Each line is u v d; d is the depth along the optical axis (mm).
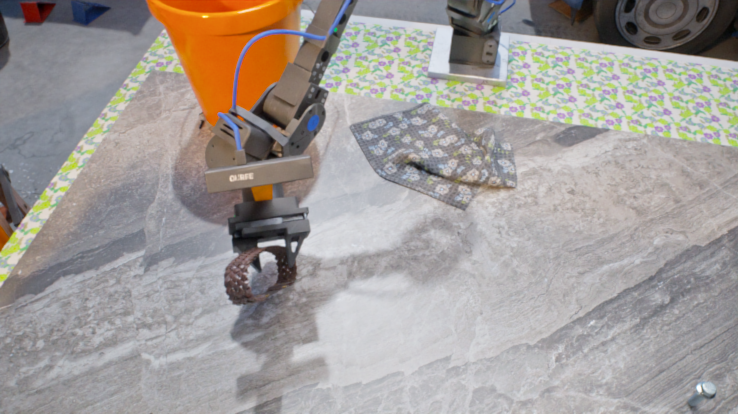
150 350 784
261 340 794
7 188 1332
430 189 970
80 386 750
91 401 737
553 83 1164
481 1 1023
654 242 904
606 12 2483
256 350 785
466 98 1132
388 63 1204
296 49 979
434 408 734
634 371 766
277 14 857
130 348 785
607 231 918
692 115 1104
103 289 845
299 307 828
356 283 854
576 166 1010
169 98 1125
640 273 867
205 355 780
